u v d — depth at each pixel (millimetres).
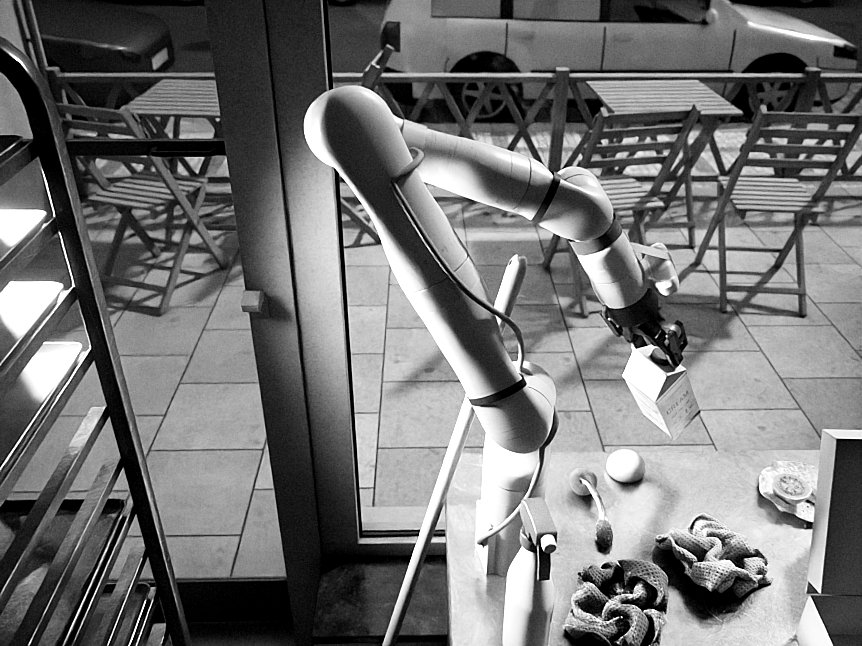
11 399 914
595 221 959
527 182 935
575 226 964
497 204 952
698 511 1269
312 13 1220
